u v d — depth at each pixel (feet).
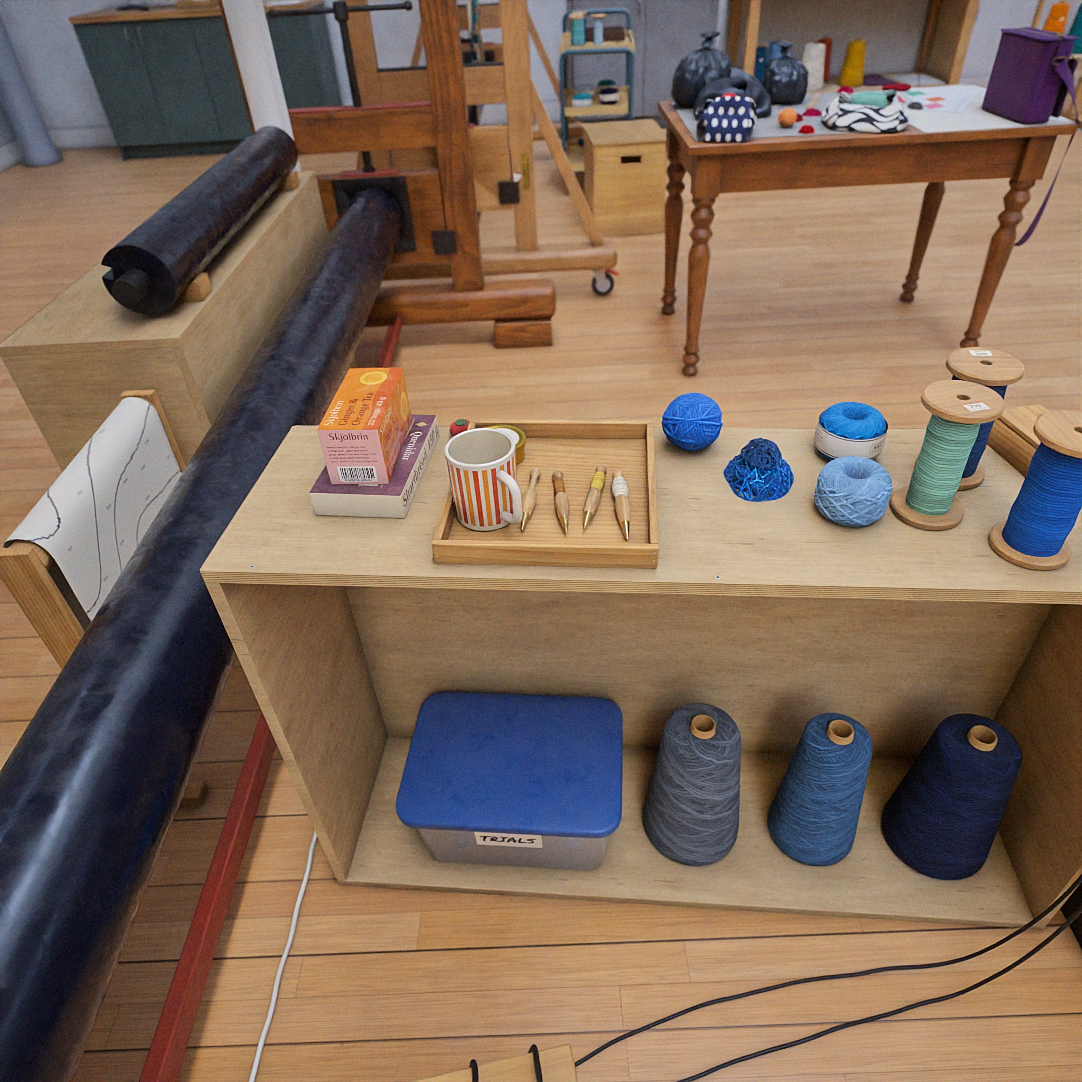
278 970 4.055
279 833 4.695
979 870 4.259
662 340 9.742
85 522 3.999
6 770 2.835
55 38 18.749
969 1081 3.559
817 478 2.934
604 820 3.974
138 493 4.531
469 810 4.055
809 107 8.236
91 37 17.242
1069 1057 3.613
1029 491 2.596
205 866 4.552
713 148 7.297
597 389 8.831
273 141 7.182
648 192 12.479
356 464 3.013
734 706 4.641
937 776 3.916
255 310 6.191
